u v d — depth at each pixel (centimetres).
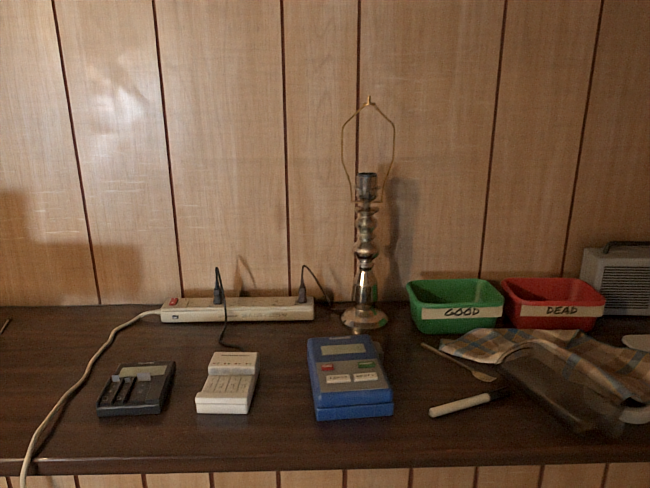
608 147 99.5
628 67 94.9
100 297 106.9
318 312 103.3
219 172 99.2
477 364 84.2
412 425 69.5
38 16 89.7
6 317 101.7
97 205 100.6
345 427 69.2
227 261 105.0
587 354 86.8
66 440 66.9
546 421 70.1
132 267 104.9
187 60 92.6
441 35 92.3
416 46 92.8
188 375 81.5
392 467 65.4
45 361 85.8
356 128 97.3
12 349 89.6
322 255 105.1
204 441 66.6
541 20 91.9
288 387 78.2
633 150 99.8
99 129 96.0
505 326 97.0
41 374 82.0
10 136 96.0
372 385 71.3
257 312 98.4
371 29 91.7
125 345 90.8
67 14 89.7
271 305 98.8
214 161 98.5
